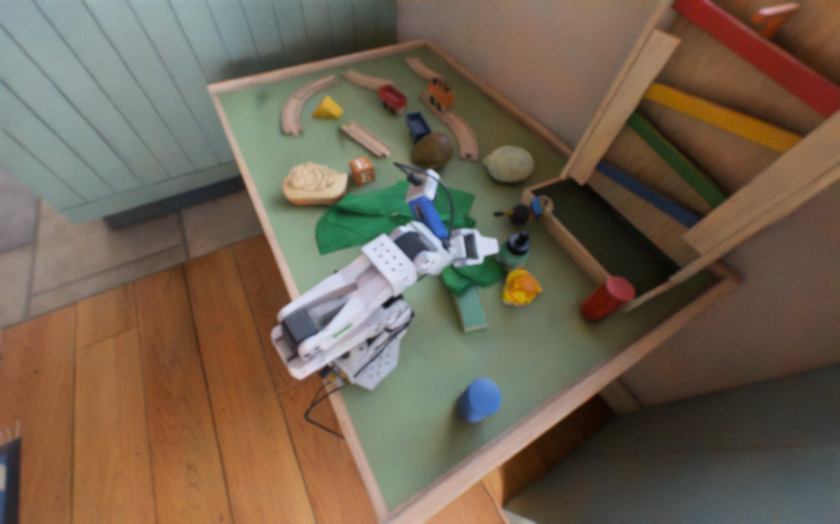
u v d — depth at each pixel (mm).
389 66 951
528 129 790
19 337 1012
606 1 559
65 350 994
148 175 1125
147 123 1008
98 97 903
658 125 484
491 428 411
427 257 309
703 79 417
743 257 530
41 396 918
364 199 605
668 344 716
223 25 921
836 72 321
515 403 429
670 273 548
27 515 769
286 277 530
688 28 413
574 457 816
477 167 702
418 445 398
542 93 746
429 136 644
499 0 749
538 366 458
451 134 768
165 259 1195
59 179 1002
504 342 477
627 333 491
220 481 819
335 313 345
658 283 535
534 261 563
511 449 383
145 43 868
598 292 464
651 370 785
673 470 480
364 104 831
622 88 478
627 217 581
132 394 928
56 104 870
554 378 449
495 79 857
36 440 857
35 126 882
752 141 395
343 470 840
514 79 801
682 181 480
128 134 1004
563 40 653
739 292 555
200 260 1197
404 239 319
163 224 1290
